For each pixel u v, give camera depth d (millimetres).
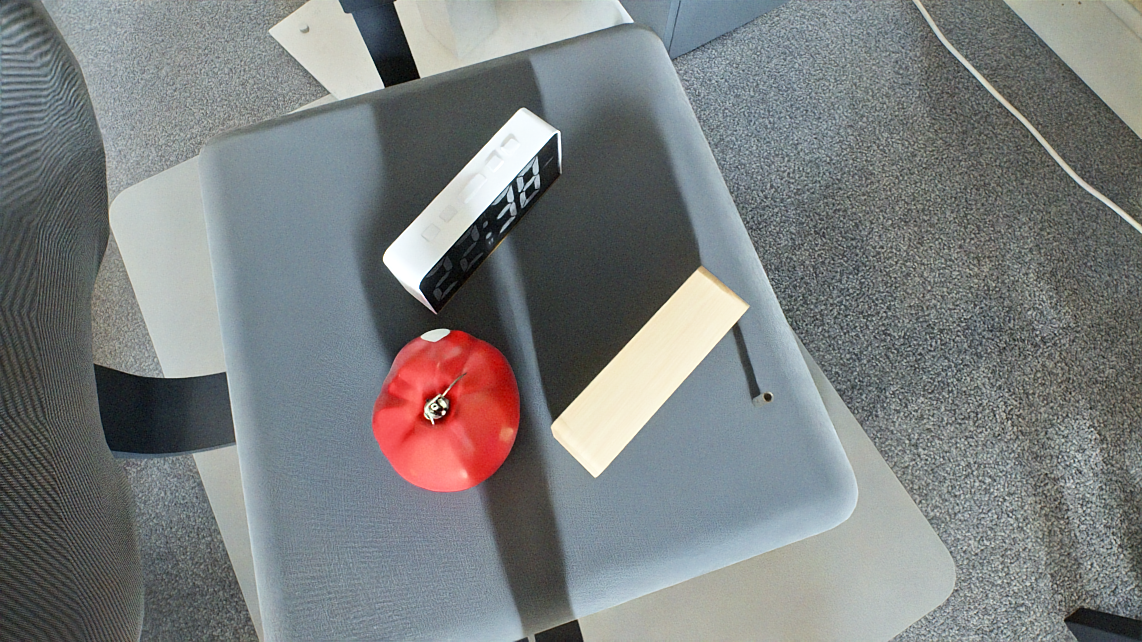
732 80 1035
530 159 420
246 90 1041
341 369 441
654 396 357
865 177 975
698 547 403
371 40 530
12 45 301
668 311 373
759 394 432
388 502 413
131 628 271
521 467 418
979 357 882
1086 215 949
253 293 460
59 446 270
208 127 1019
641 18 992
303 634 388
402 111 508
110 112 1031
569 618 405
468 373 373
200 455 853
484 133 501
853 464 838
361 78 1028
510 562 400
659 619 782
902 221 950
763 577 796
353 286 461
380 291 459
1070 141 990
